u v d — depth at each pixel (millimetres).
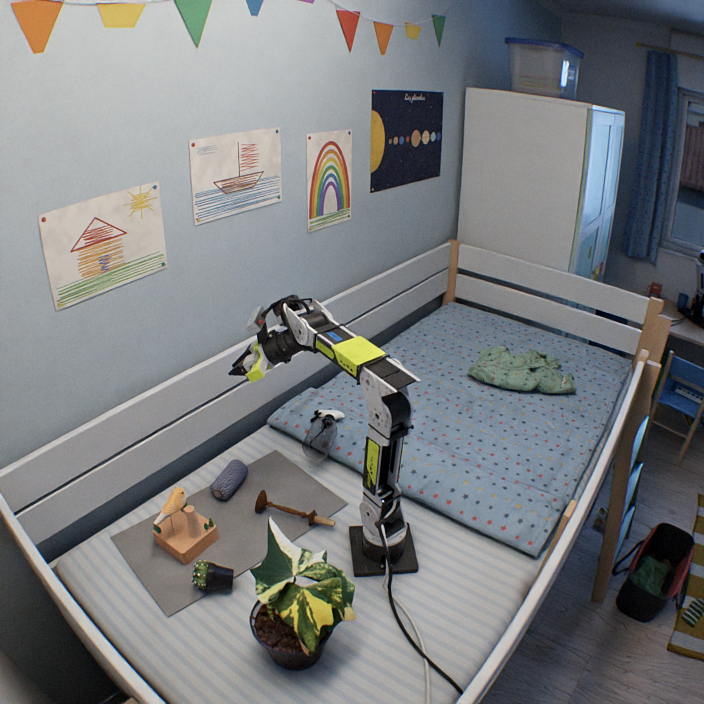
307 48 1272
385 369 920
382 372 912
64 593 686
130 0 837
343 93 1450
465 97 1990
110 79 888
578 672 1536
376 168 1699
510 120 1910
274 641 796
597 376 1732
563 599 1859
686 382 3188
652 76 2451
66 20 753
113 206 1009
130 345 1164
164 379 1280
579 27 2719
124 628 903
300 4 1189
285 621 771
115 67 885
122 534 1132
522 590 1008
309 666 861
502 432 1472
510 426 1496
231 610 972
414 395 1646
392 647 898
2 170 782
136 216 1064
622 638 1633
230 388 1440
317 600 782
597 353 1876
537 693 1486
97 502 1149
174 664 843
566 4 2449
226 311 1381
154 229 1114
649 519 2196
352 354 950
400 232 1950
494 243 2194
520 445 1416
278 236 1446
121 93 922
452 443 1435
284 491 1292
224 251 1308
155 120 1013
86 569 1029
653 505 2277
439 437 1460
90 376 1096
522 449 1401
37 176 847
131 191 1032
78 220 953
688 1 1582
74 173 910
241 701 784
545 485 1267
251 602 994
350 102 1488
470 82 2031
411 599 1002
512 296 2133
